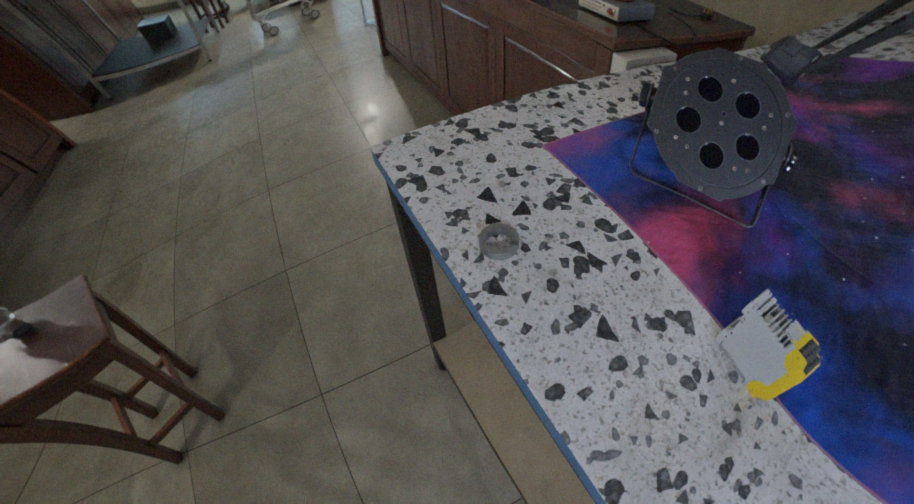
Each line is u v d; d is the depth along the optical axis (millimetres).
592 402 373
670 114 449
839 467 300
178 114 2676
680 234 491
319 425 1217
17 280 1678
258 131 2291
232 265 1637
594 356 401
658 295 439
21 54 2609
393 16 2237
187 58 3599
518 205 532
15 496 1073
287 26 3687
